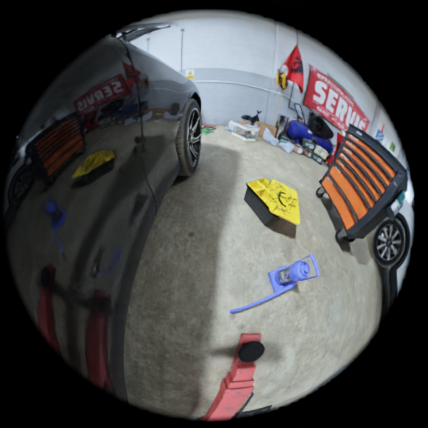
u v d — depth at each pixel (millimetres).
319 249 618
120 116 145
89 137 99
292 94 1282
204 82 1538
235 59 907
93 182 148
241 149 1489
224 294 498
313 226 744
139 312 401
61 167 66
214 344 330
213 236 693
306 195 977
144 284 500
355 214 415
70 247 103
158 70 157
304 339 252
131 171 281
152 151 372
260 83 1336
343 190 552
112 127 140
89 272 150
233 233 707
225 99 1877
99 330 106
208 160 1226
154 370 175
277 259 602
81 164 105
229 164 1190
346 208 523
